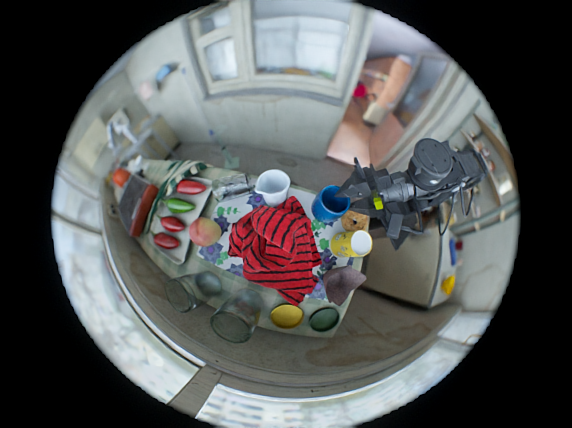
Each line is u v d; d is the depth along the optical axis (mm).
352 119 1971
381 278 740
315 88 627
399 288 508
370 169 167
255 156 1462
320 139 1123
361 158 1528
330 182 1357
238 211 324
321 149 1257
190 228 230
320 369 87
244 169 1392
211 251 286
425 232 435
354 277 227
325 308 240
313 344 186
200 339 107
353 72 341
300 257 269
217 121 1121
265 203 332
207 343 105
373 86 1360
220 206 327
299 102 763
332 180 1367
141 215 259
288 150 1440
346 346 166
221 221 314
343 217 305
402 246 654
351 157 1519
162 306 127
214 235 251
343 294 219
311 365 103
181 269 263
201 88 602
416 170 89
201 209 301
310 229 287
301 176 1370
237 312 237
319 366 98
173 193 338
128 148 618
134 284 110
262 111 936
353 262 286
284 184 296
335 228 314
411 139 652
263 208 277
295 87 661
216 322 187
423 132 464
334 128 993
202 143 1596
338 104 650
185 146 1605
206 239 236
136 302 72
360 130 1821
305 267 261
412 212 295
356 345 162
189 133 1363
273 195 242
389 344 116
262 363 99
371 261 975
